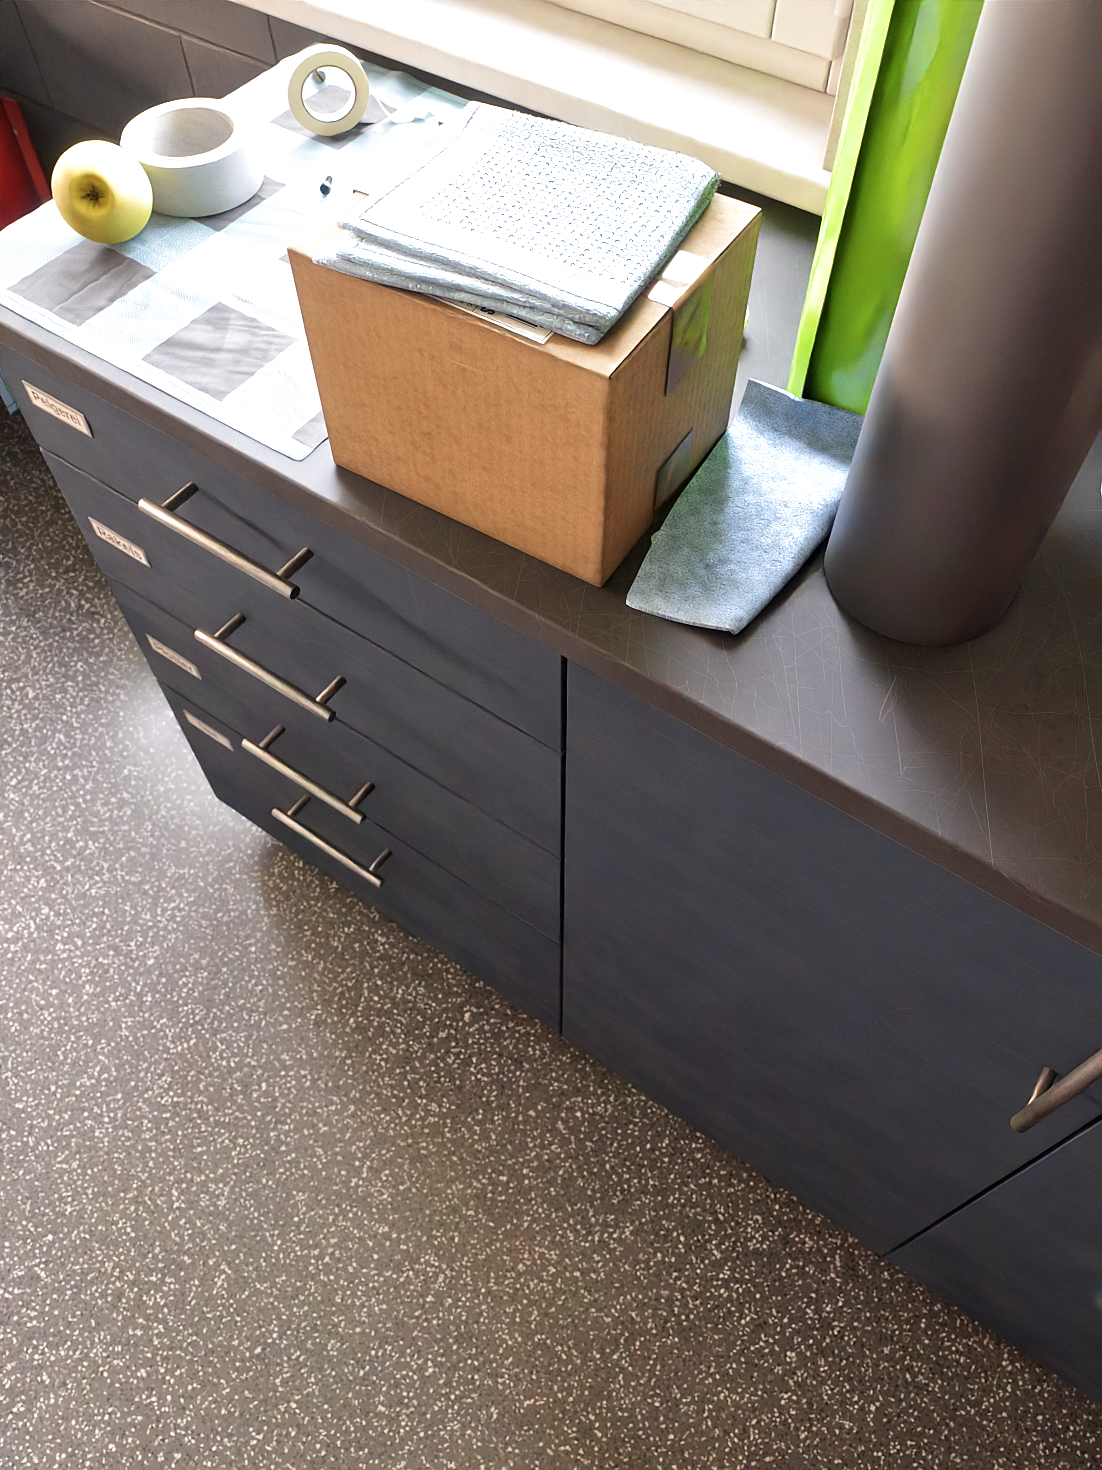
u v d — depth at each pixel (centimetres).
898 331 56.7
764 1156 129.0
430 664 89.8
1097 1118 78.9
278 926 162.6
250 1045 152.9
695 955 99.5
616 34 103.6
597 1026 131.7
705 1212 140.9
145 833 171.1
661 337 61.3
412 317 62.9
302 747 123.7
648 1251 138.5
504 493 70.1
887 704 67.1
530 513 70.1
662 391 65.4
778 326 86.7
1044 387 52.6
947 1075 86.8
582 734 82.9
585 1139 145.9
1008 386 52.9
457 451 69.7
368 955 160.1
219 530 95.9
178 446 89.1
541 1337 133.3
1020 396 53.2
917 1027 84.1
